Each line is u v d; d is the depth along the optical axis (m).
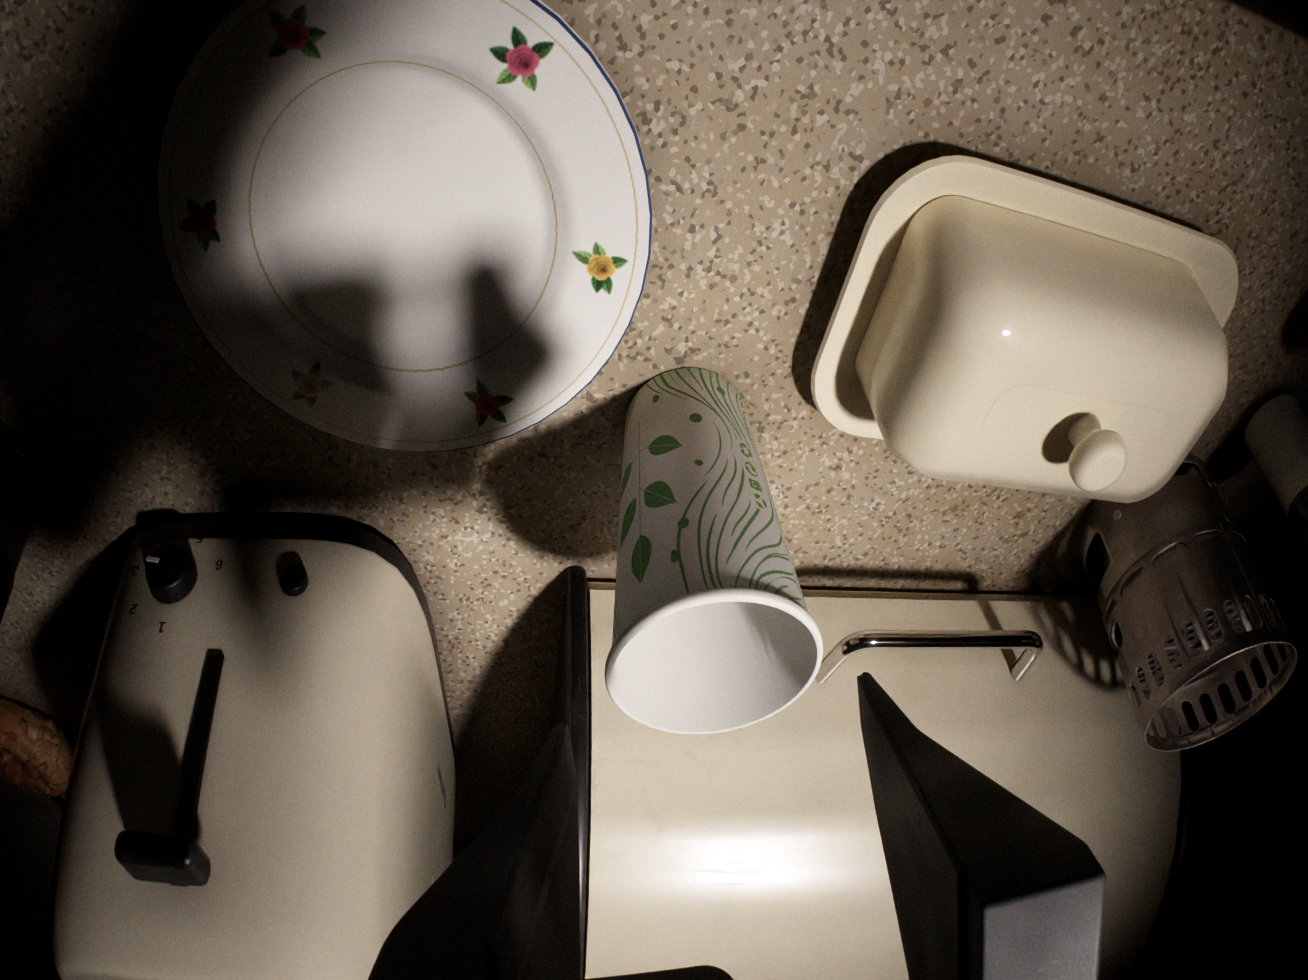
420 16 0.239
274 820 0.312
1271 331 0.364
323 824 0.318
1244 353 0.373
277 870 0.302
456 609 0.457
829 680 0.434
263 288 0.301
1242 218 0.320
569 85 0.259
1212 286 0.331
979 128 0.292
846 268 0.331
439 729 0.464
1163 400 0.303
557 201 0.291
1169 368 0.295
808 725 0.424
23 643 0.454
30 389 0.331
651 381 0.360
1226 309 0.333
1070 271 0.293
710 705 0.340
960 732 0.436
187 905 0.289
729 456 0.326
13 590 0.420
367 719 0.354
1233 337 0.366
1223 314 0.335
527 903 0.150
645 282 0.329
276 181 0.277
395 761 0.364
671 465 0.323
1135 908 0.454
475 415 0.347
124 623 0.353
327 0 0.232
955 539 0.451
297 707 0.339
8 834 0.589
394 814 0.354
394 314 0.320
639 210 0.290
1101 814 0.443
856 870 0.417
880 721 0.171
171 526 0.383
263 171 0.274
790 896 0.411
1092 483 0.300
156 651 0.344
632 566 0.307
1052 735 0.445
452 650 0.482
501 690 0.513
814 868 0.413
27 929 0.550
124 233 0.289
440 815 0.461
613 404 0.370
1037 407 0.301
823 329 0.351
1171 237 0.309
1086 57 0.273
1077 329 0.282
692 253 0.322
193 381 0.340
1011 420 0.305
